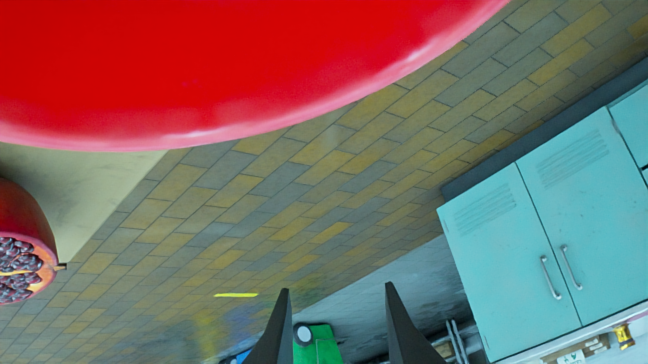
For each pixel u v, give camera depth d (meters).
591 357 2.492
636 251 1.872
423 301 4.923
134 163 0.280
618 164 1.960
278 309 0.206
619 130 1.972
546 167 2.173
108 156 0.268
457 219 2.451
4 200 0.220
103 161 0.270
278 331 0.195
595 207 2.008
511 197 2.275
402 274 3.866
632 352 2.352
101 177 0.283
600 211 1.991
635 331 2.328
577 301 2.010
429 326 6.350
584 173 2.055
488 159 2.455
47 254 0.239
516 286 2.206
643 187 1.881
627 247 1.898
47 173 0.266
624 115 1.960
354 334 5.512
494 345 2.239
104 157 0.267
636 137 1.919
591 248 1.999
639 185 1.892
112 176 0.285
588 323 1.966
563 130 2.209
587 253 2.008
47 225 0.242
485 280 2.314
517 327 2.176
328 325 4.634
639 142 1.908
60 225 0.316
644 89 1.911
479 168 2.483
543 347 2.072
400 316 0.197
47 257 0.242
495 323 2.251
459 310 5.916
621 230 1.923
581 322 1.998
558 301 2.066
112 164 0.275
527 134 2.328
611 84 2.075
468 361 6.021
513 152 2.368
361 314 4.719
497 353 2.223
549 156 2.171
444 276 4.267
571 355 2.397
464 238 2.416
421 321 5.875
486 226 2.344
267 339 0.191
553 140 2.166
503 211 2.292
